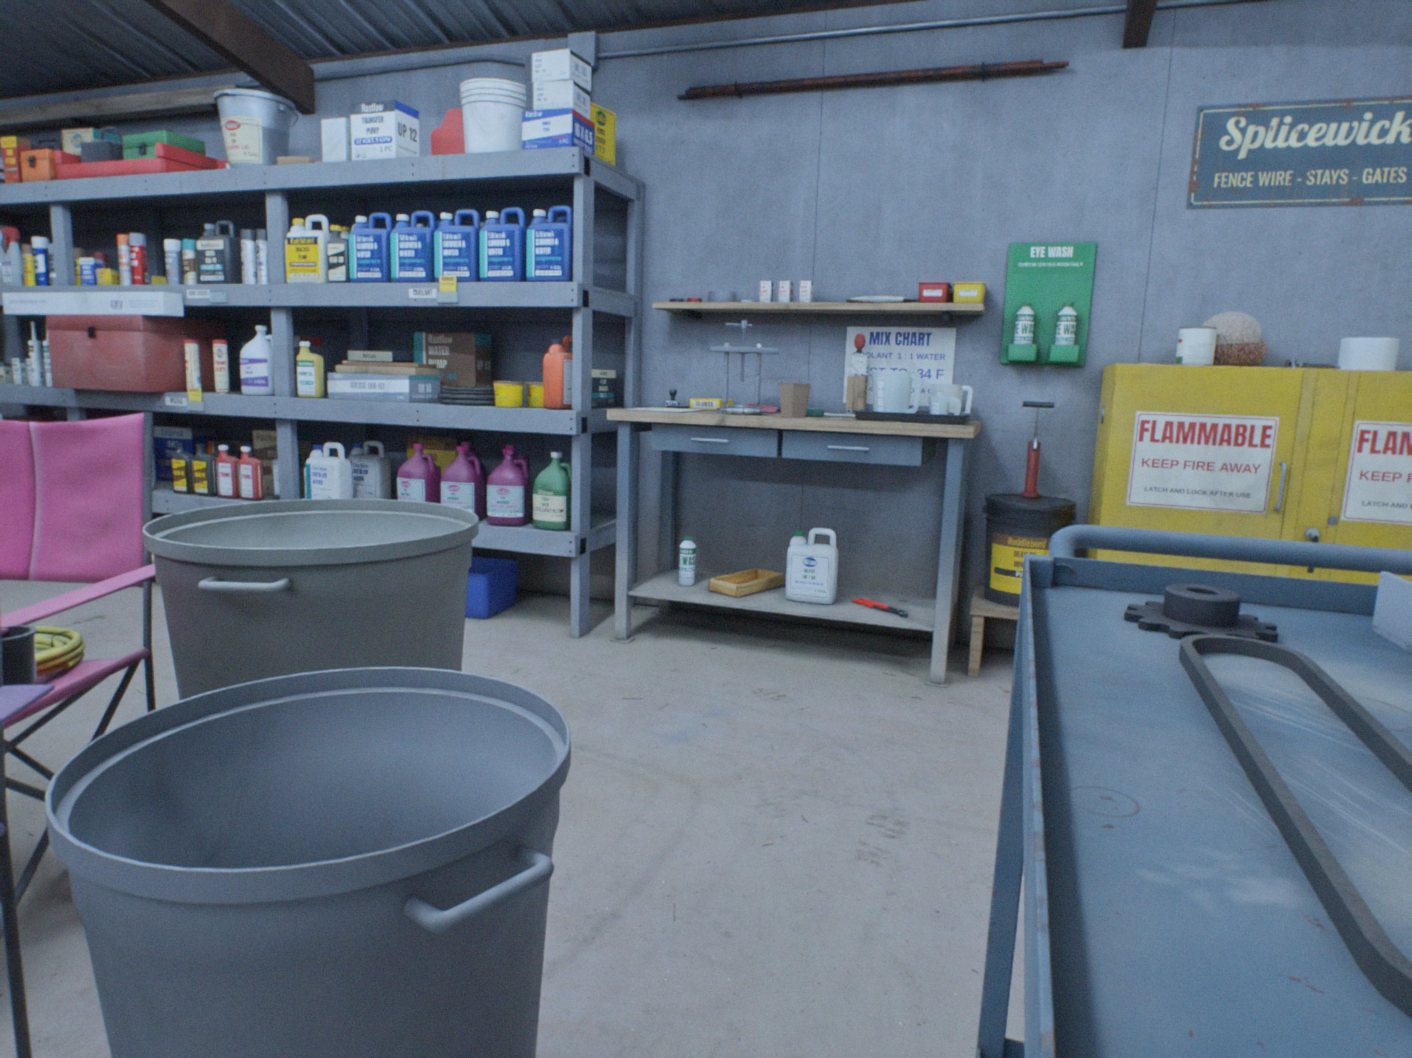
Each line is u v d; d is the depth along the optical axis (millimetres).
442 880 792
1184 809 436
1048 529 3064
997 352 3340
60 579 1836
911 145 3331
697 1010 1444
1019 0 3140
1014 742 952
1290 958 322
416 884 776
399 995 793
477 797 1185
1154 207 3098
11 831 1909
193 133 4435
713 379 3725
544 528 3452
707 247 3649
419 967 799
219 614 1513
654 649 3365
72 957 1513
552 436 4016
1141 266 3138
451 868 797
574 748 2447
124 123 4575
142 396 4004
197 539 1821
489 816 809
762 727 2641
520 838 870
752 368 3662
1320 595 858
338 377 3671
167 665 2998
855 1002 1475
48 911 1637
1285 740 529
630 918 1685
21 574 1843
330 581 1517
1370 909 354
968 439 3340
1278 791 430
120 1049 810
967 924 1700
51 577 1837
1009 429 3366
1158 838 407
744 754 2446
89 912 771
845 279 3485
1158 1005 295
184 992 748
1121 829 414
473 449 4164
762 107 3492
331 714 1179
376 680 1200
